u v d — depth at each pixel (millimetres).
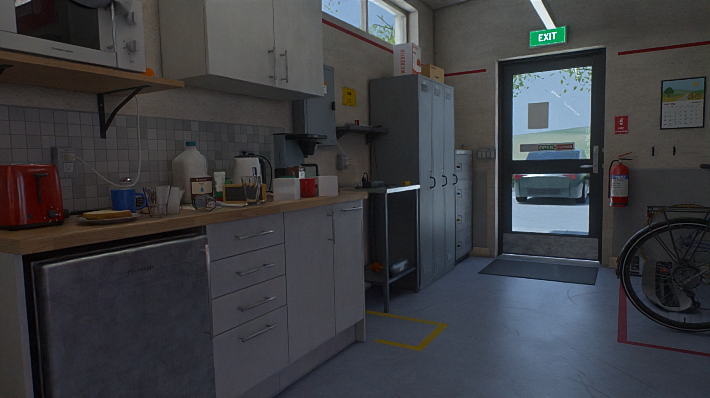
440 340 2755
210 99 2423
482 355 2530
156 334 1467
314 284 2293
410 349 2633
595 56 4548
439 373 2328
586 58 4590
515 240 5094
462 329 2925
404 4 4587
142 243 1487
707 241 4051
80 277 1257
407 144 3753
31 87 1692
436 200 4071
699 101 3993
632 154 4289
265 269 1975
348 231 2566
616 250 4421
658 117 4161
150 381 1452
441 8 5110
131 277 1388
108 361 1331
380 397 2105
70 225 1396
